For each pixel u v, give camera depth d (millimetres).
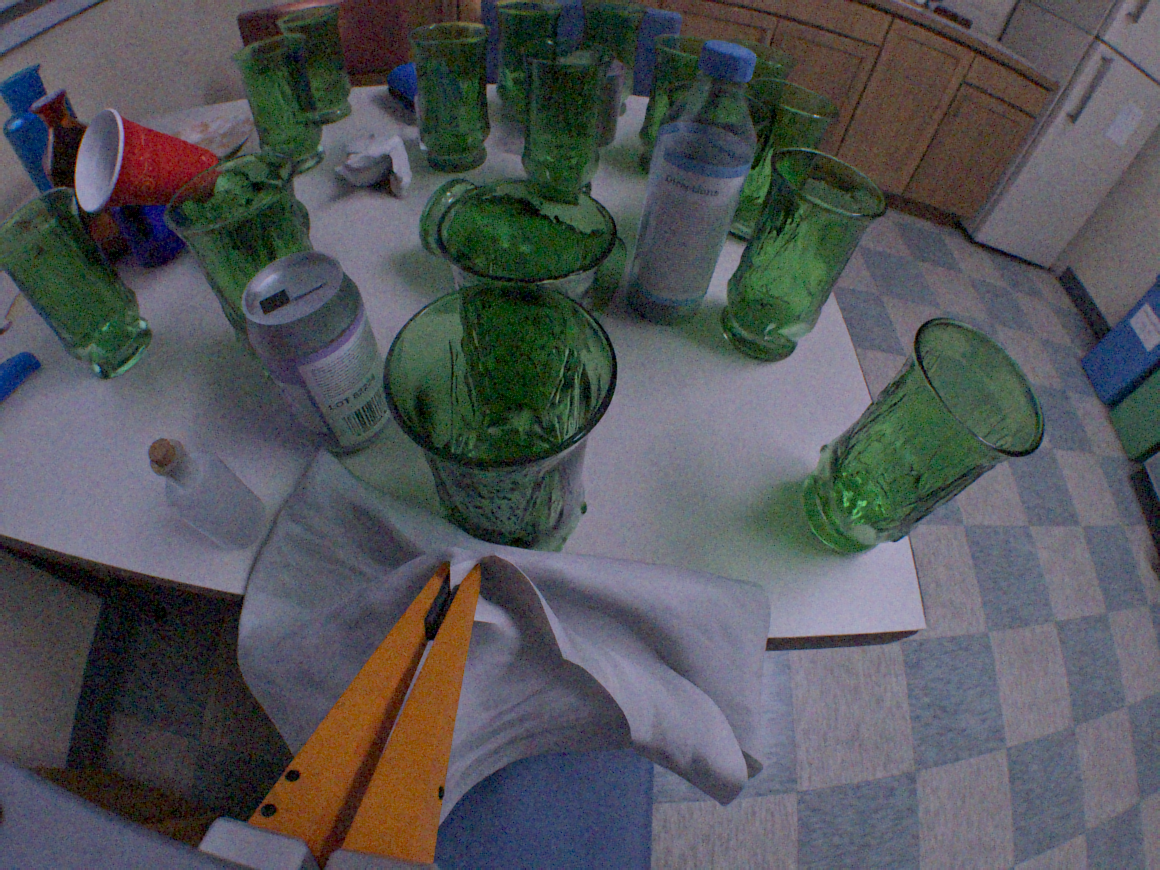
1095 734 895
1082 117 1319
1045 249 1939
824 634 284
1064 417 1498
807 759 879
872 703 945
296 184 471
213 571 261
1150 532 1271
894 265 1797
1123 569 1176
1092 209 1670
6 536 239
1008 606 1085
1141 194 1466
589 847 415
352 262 408
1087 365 1669
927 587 1098
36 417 292
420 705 85
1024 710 937
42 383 309
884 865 758
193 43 763
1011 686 971
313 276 232
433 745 75
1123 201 1581
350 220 440
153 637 838
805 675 972
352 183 475
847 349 414
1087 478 1357
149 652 820
